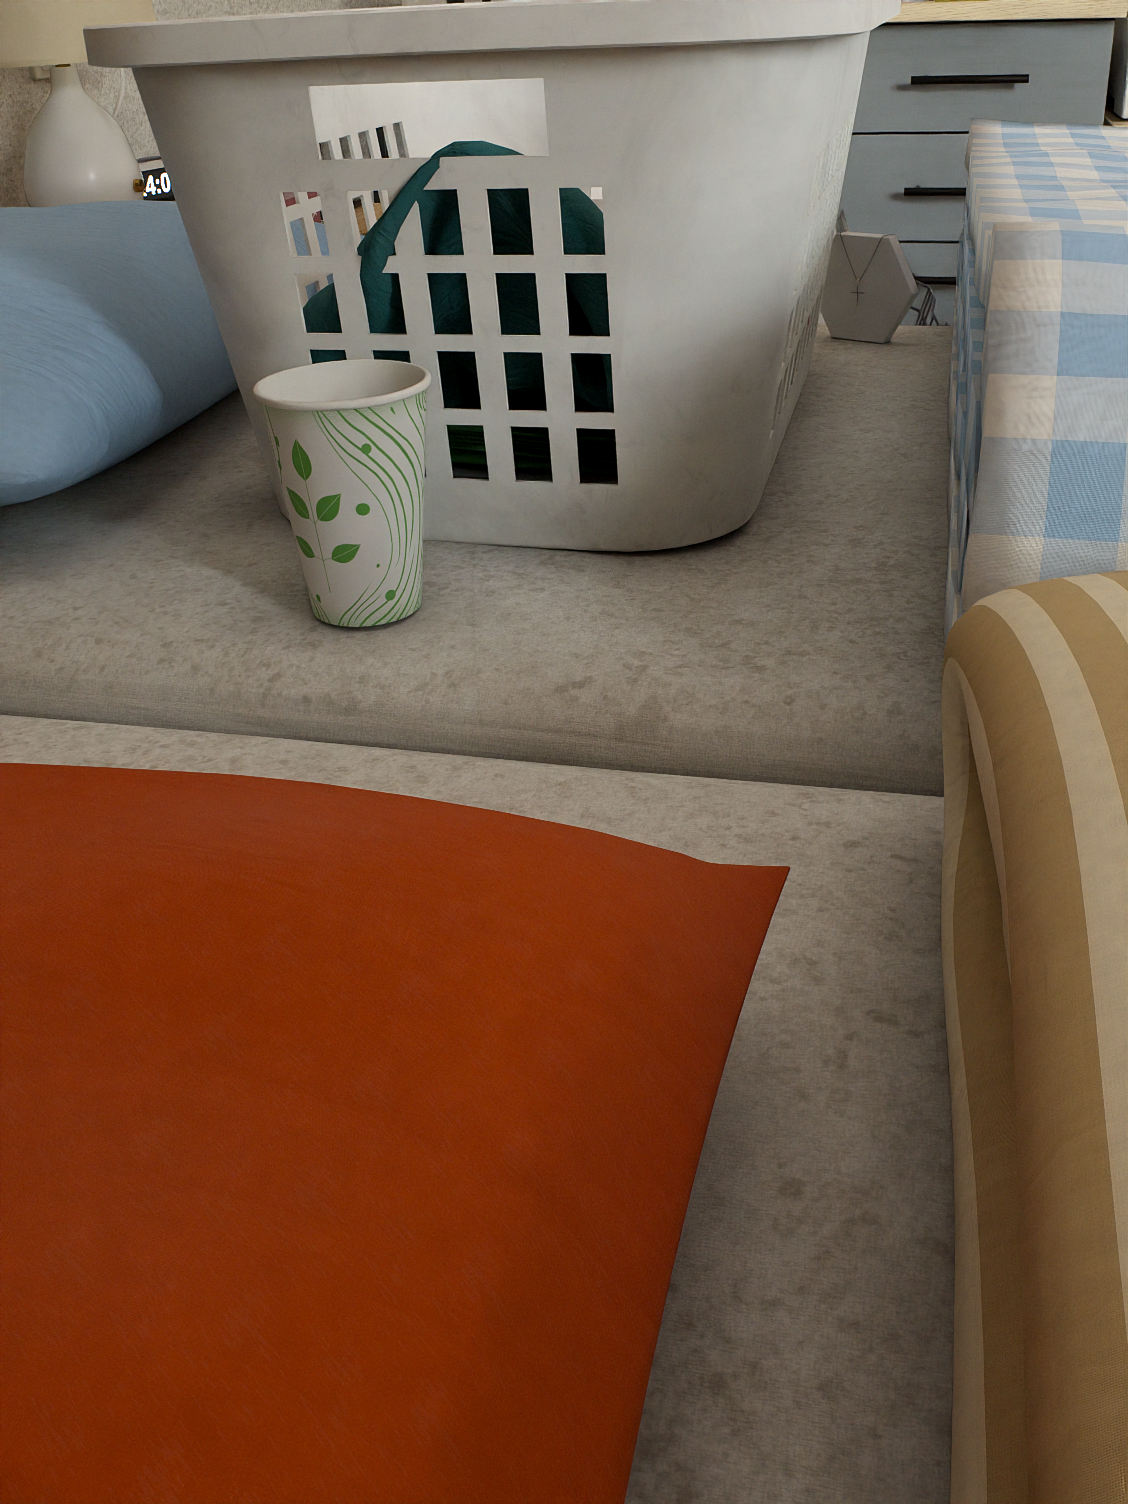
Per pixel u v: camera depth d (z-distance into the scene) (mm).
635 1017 290
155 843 293
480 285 661
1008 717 326
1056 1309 186
